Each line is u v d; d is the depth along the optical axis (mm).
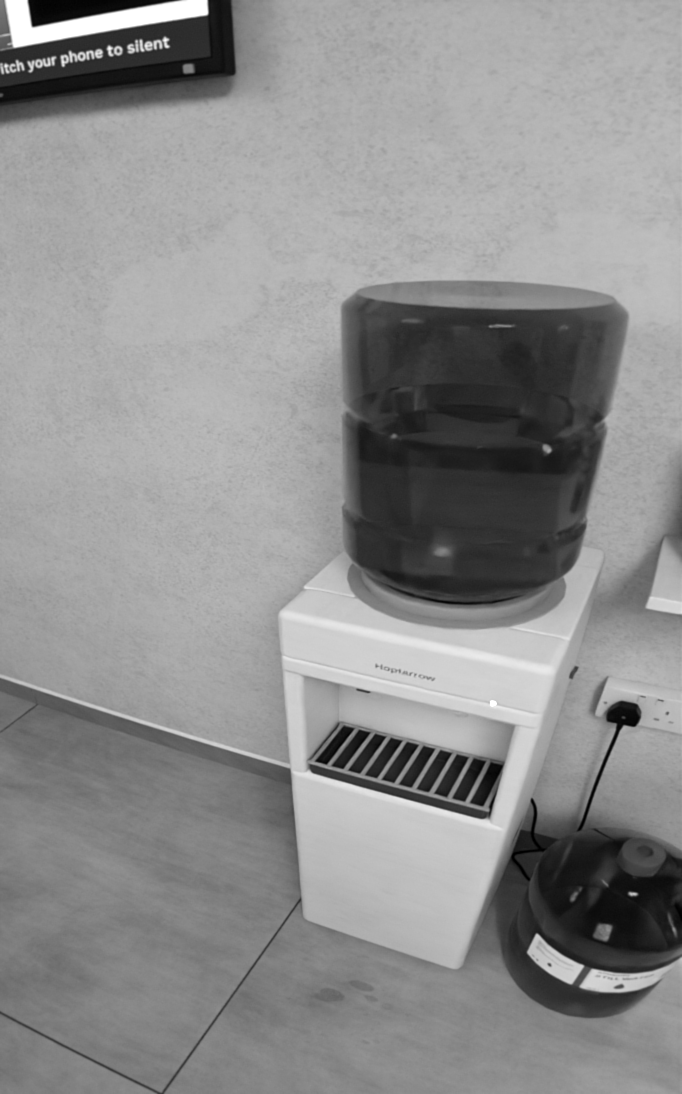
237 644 1521
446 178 841
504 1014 1197
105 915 1406
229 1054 1142
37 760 1829
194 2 765
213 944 1346
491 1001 1222
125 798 1711
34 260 1156
